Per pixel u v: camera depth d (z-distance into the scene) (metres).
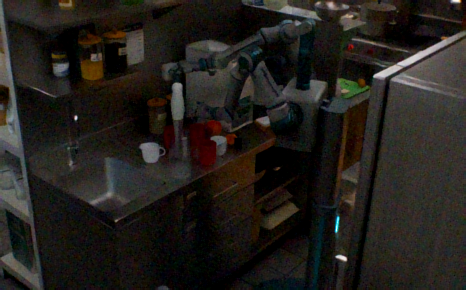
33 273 3.124
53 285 2.871
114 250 2.382
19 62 2.433
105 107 2.874
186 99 3.183
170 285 2.729
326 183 2.567
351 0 5.599
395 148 1.043
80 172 2.694
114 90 2.885
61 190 2.501
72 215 2.511
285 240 3.688
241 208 3.008
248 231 3.137
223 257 3.021
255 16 3.420
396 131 1.031
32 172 2.634
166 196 2.498
